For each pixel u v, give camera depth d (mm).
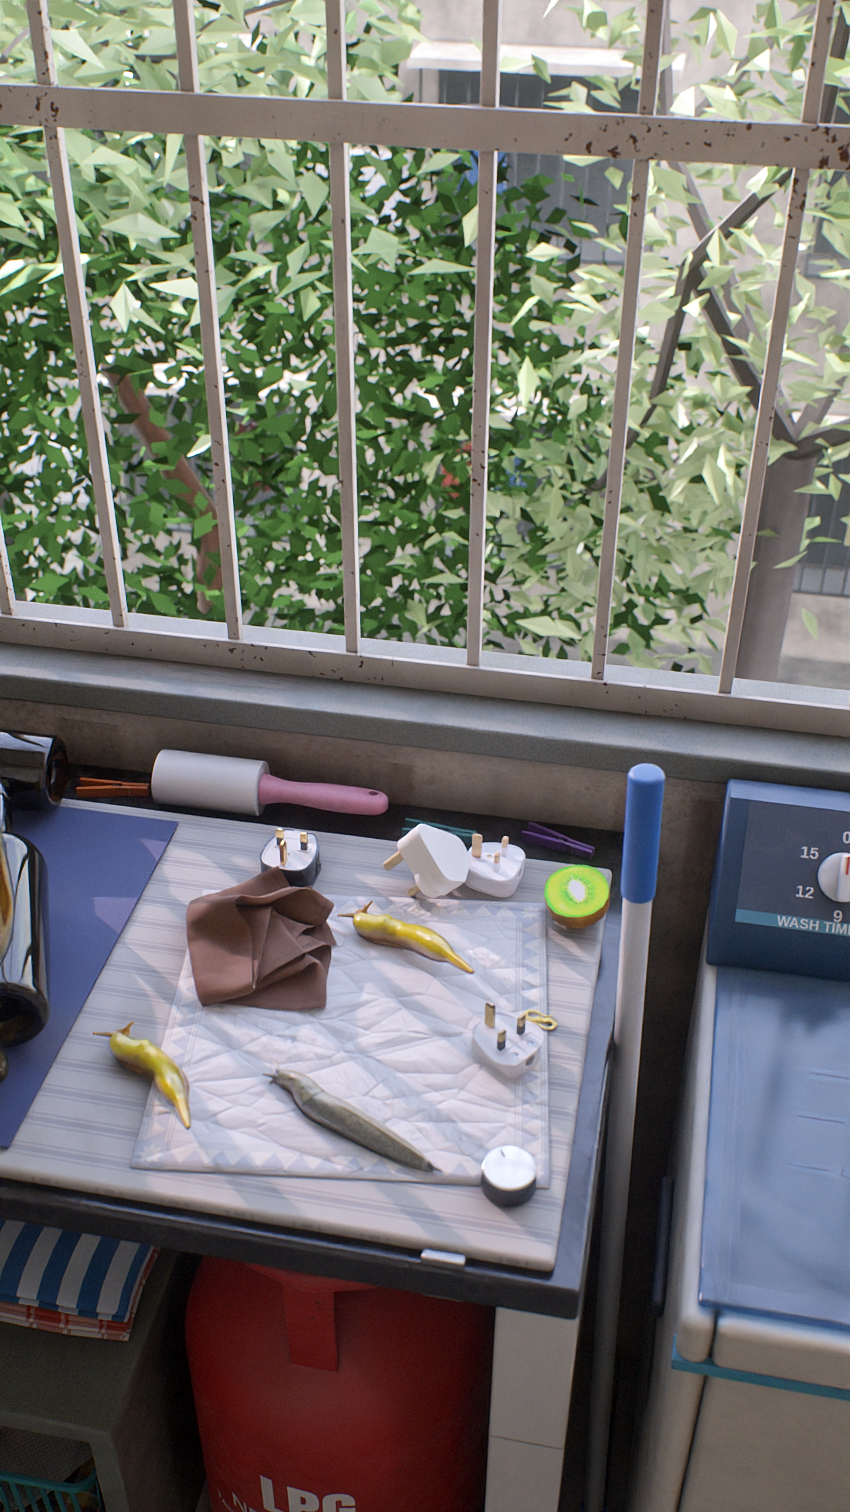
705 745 1330
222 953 1211
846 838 1277
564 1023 1181
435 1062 1146
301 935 1237
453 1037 1167
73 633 1443
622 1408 1833
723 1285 1561
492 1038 1142
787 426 5976
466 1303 1437
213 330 1237
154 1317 1460
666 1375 1137
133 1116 1105
